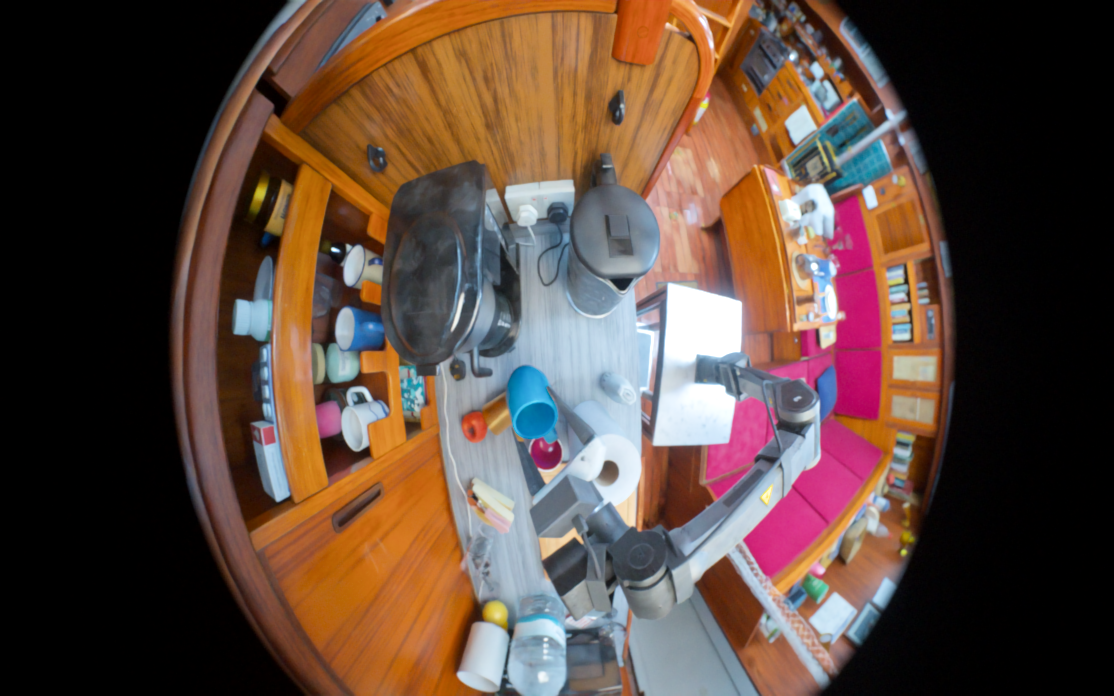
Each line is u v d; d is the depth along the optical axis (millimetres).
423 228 247
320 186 174
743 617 420
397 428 374
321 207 185
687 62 146
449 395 555
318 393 345
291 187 135
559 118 250
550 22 121
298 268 160
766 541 551
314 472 161
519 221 436
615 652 405
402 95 156
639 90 199
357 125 159
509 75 177
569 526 202
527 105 224
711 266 1481
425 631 256
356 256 344
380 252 402
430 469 478
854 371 798
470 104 204
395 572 257
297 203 140
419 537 365
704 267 1480
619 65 169
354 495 228
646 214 283
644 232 281
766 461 162
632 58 152
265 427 106
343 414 295
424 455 464
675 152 1516
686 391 560
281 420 126
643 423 648
